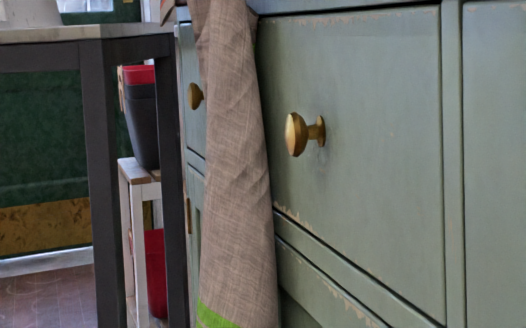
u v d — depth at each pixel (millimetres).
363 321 648
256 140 839
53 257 3751
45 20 1295
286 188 824
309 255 767
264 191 843
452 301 504
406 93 544
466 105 470
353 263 671
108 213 1148
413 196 545
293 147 692
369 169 613
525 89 415
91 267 3570
